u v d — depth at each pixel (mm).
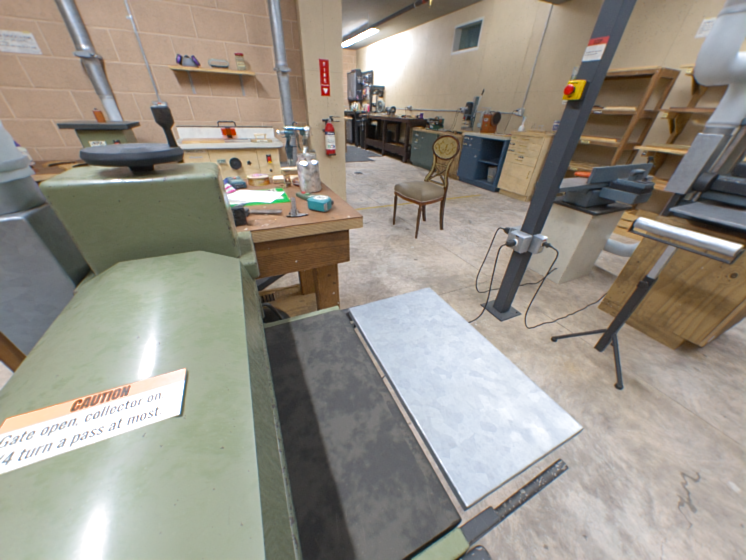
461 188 4814
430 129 5902
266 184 1269
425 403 418
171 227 402
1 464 165
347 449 358
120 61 2148
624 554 856
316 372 459
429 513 304
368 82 8465
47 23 1914
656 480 1034
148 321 275
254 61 2482
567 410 1267
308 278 1621
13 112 2055
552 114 3990
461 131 5095
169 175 374
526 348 1592
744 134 1387
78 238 363
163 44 2195
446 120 5970
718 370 1499
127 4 2009
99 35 2037
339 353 496
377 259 2465
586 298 2047
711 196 1447
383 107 7731
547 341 1647
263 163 2424
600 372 1461
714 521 934
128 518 146
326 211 979
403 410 1241
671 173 3010
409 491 321
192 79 2371
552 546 867
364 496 315
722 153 1393
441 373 466
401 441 368
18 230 337
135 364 230
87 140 1916
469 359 494
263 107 2687
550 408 417
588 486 1010
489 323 1770
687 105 2803
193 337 262
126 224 377
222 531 154
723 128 1306
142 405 199
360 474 334
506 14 4295
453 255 2582
